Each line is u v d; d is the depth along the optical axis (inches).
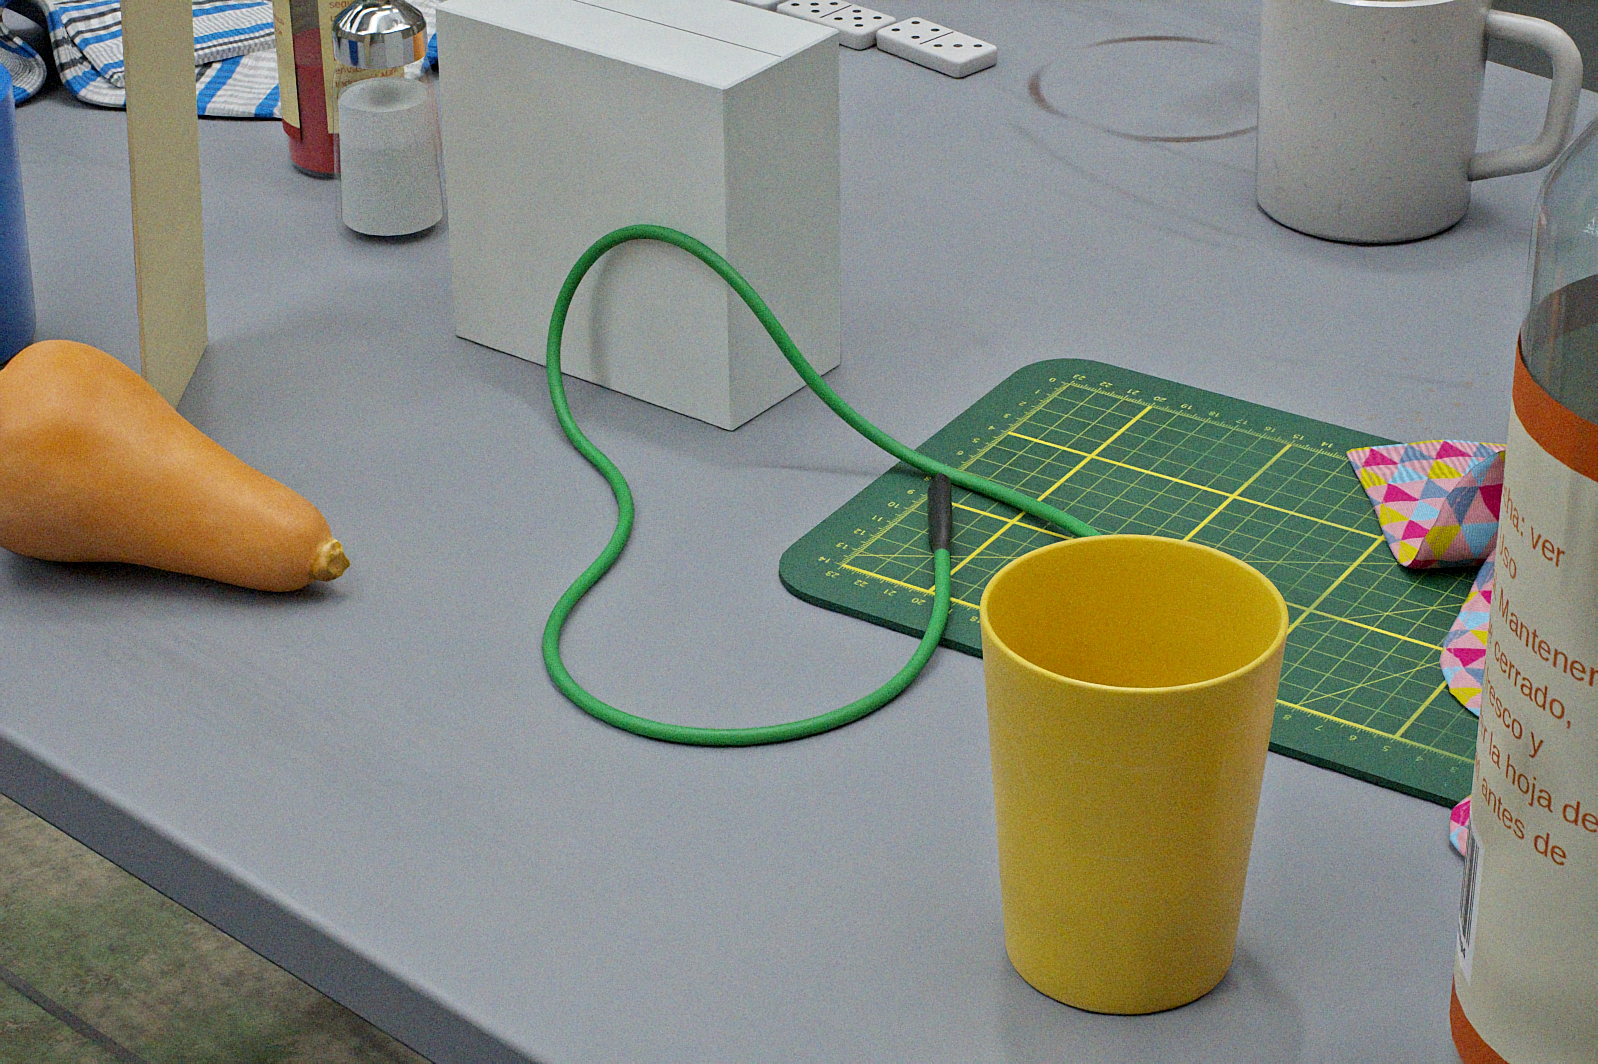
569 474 44.17
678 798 37.82
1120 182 51.75
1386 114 48.64
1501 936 30.46
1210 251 49.65
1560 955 29.88
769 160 43.98
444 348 47.28
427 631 40.90
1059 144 52.99
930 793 37.85
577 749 38.68
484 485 43.94
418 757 38.58
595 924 35.85
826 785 38.01
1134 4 57.97
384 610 41.33
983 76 55.35
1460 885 36.26
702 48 43.86
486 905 36.16
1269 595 33.77
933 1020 34.40
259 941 36.89
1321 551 42.01
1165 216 50.69
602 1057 33.96
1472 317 47.72
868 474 44.07
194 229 46.14
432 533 42.90
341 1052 81.11
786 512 43.25
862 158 52.62
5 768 39.40
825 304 45.97
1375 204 49.34
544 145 45.05
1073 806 33.12
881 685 39.76
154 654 40.53
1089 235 50.16
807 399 45.86
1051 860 33.64
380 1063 80.74
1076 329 47.55
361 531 42.97
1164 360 46.71
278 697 39.69
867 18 56.71
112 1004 82.80
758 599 41.44
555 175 45.15
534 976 35.10
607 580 41.87
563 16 44.87
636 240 44.73
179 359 45.80
